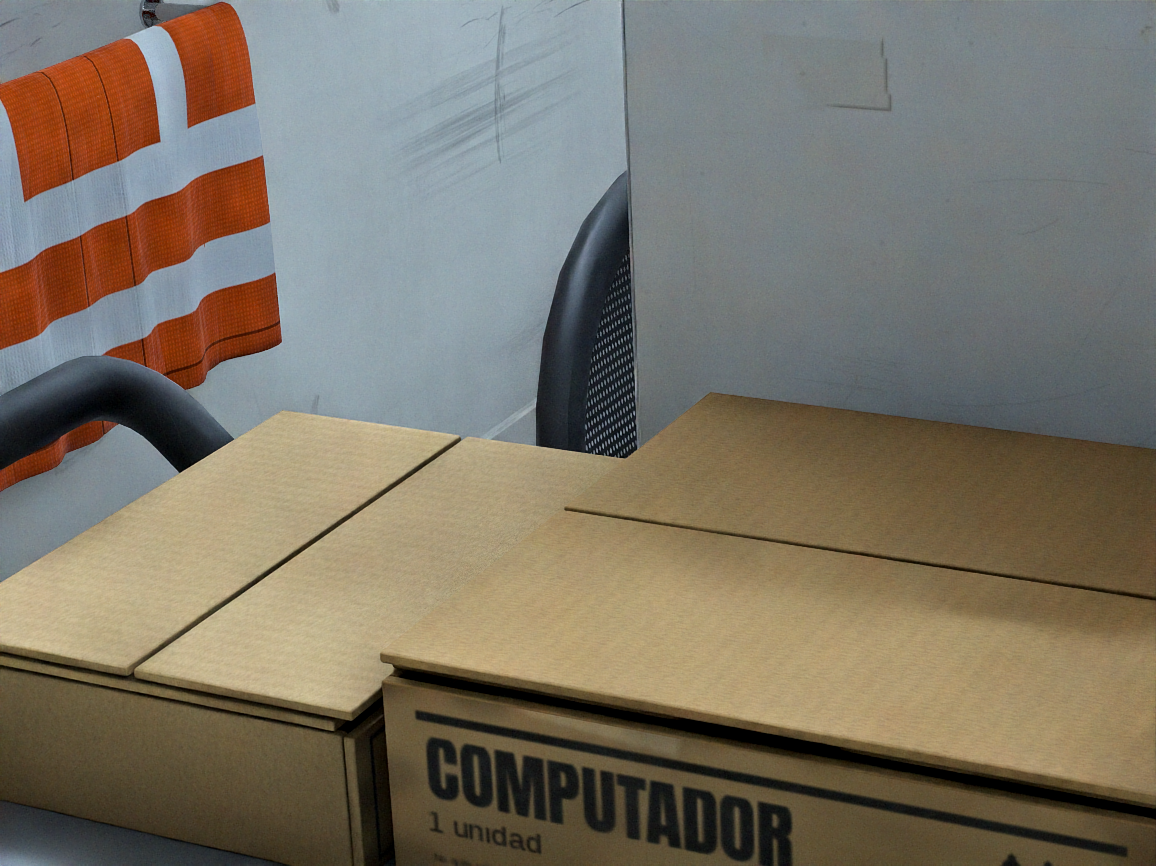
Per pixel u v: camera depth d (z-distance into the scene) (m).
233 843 0.806
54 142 2.470
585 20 3.664
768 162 0.937
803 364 0.957
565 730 0.738
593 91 3.711
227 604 0.841
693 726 0.766
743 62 0.928
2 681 0.827
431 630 0.769
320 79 3.097
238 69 2.715
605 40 3.724
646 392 0.989
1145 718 0.701
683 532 0.826
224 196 2.722
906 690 0.721
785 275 0.948
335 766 0.779
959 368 0.930
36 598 0.851
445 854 0.771
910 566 0.796
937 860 0.698
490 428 3.566
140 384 1.017
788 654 0.745
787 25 0.917
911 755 0.691
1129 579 0.781
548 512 0.898
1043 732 0.696
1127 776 0.673
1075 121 0.883
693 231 0.959
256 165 2.749
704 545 0.816
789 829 0.716
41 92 2.457
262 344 2.790
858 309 0.940
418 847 0.775
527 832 0.755
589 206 3.743
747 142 0.938
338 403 3.219
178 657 0.807
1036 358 0.916
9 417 0.964
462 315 3.461
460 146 3.403
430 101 3.323
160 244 2.634
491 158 3.478
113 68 2.545
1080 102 0.880
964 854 0.694
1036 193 0.897
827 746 0.751
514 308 3.584
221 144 2.705
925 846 0.699
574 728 0.736
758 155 0.938
